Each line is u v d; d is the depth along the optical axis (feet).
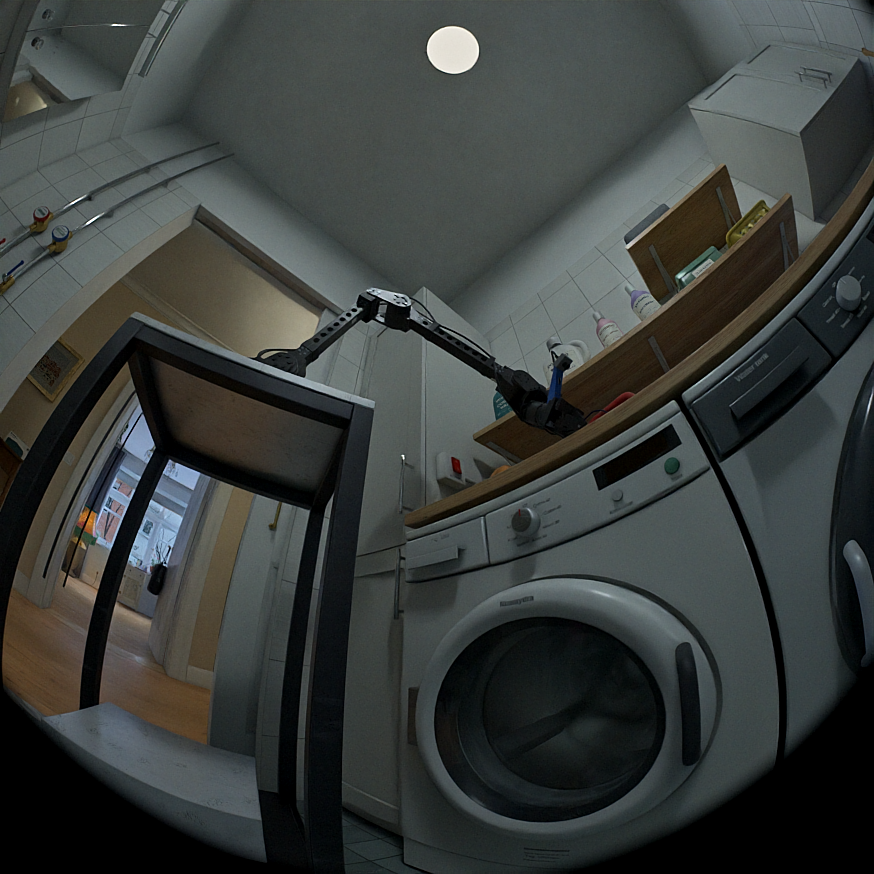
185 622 3.975
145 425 12.162
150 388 1.439
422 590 1.716
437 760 0.692
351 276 6.702
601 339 3.077
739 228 2.105
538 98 5.244
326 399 1.469
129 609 8.233
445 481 2.820
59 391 4.431
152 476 1.621
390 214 6.801
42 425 3.755
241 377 1.330
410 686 1.246
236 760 0.462
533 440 3.496
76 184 2.557
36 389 3.927
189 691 2.538
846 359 0.599
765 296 1.088
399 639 1.772
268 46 4.439
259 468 1.969
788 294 0.993
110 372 1.013
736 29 2.323
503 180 6.329
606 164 5.958
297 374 2.161
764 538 0.633
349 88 5.161
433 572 1.742
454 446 3.338
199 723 1.524
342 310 5.823
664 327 2.541
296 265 5.553
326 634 0.744
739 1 1.698
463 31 4.338
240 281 7.701
